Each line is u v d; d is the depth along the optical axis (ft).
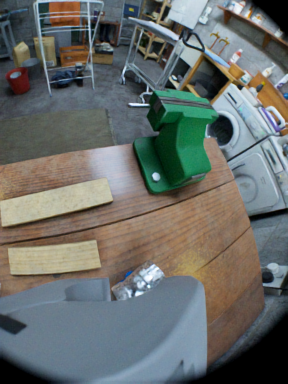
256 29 2.123
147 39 7.629
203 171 0.738
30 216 0.610
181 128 0.676
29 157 3.628
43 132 4.035
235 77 2.867
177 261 0.716
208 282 0.685
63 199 0.683
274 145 2.228
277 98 2.435
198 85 4.566
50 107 4.533
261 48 2.370
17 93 4.451
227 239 0.837
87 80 5.583
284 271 0.779
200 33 4.358
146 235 0.748
